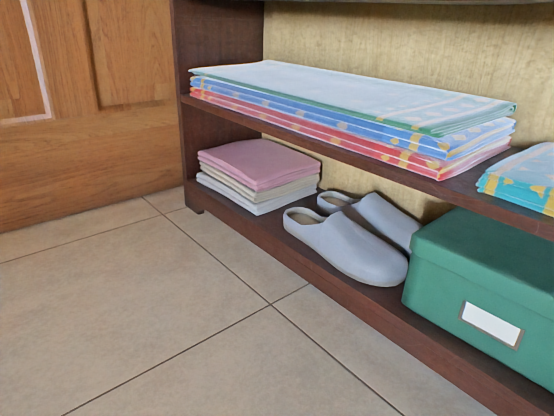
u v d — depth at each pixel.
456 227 0.567
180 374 0.575
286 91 0.657
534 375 0.476
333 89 0.684
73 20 0.833
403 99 0.620
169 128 1.061
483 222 0.582
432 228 0.563
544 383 0.470
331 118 0.599
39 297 0.714
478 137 0.523
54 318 0.668
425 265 0.548
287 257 0.753
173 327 0.657
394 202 0.828
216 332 0.650
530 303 0.451
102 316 0.676
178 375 0.573
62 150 0.911
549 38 0.556
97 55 0.896
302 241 0.755
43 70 0.831
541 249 0.519
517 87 0.599
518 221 0.417
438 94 0.652
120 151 0.998
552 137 0.581
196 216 1.002
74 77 0.873
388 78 0.764
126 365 0.586
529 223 0.409
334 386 0.563
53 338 0.628
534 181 0.421
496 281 0.473
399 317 0.580
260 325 0.666
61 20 0.819
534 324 0.459
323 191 0.970
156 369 0.581
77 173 0.951
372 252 0.655
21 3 0.777
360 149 0.568
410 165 0.513
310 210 0.808
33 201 0.909
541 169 0.449
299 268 0.733
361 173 0.875
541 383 0.473
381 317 0.605
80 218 0.978
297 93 0.644
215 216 0.938
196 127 0.974
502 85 0.614
